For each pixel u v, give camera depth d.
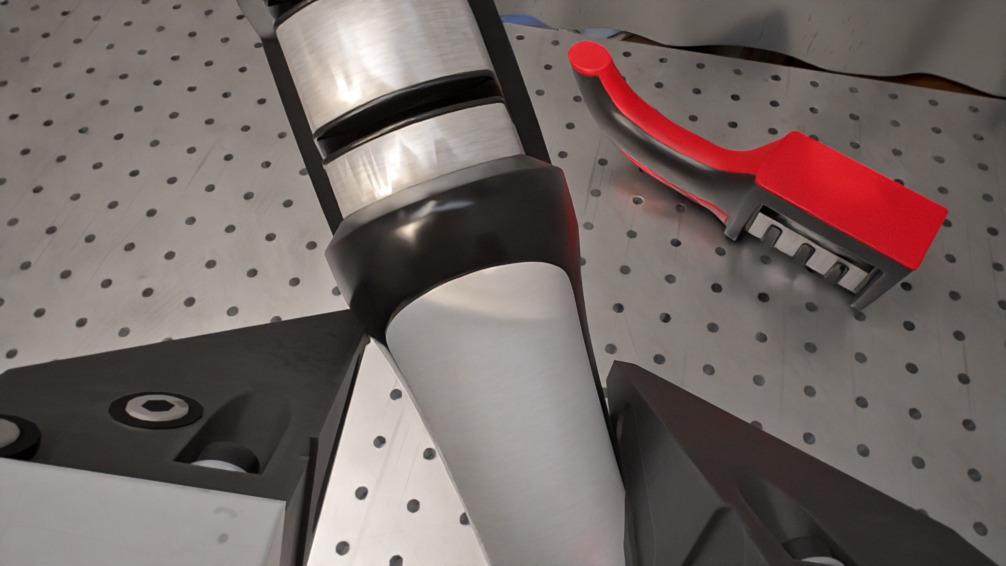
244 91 0.451
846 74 0.749
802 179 0.337
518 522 0.098
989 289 0.370
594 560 0.098
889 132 0.430
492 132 0.105
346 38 0.102
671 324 0.360
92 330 0.359
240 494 0.053
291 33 0.105
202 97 0.448
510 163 0.101
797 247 0.363
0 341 0.356
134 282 0.375
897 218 0.326
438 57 0.103
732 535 0.073
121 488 0.051
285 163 0.418
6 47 0.474
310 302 0.368
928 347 0.352
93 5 0.497
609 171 0.414
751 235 0.389
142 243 0.388
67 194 0.406
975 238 0.388
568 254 0.106
